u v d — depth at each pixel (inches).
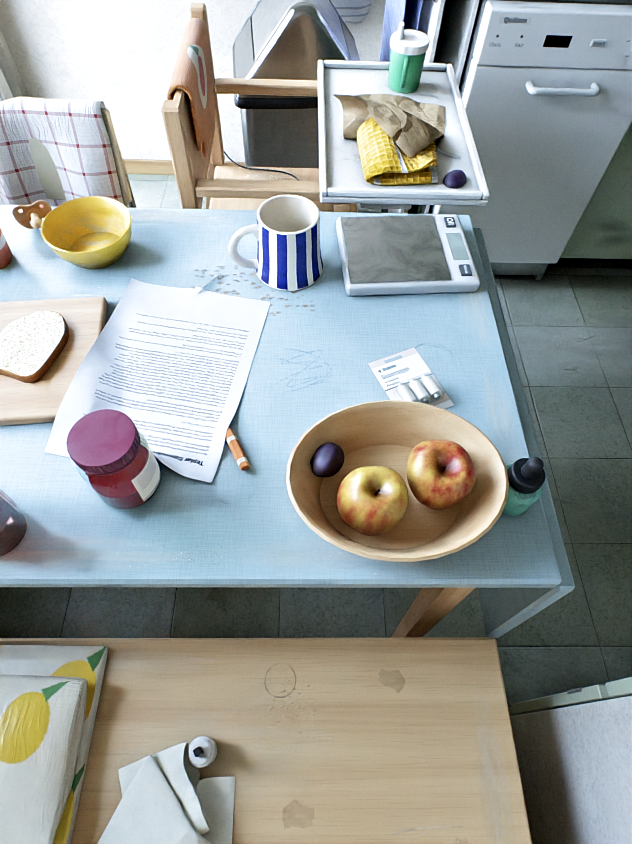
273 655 30.95
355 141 38.34
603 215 65.06
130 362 27.63
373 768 28.15
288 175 48.30
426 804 27.39
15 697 27.31
